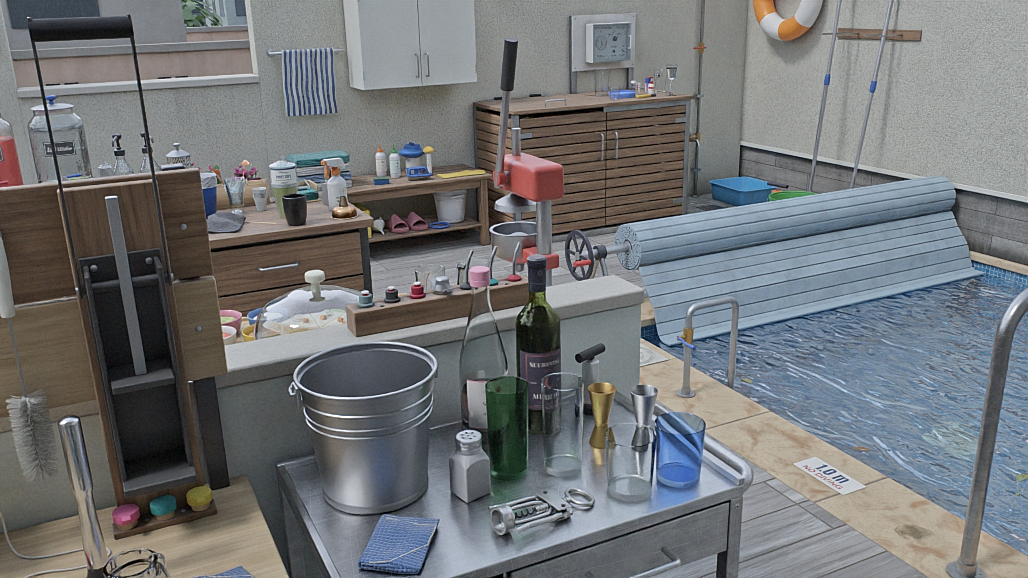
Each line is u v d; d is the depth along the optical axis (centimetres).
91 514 110.2
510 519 121.4
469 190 595.6
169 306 121.9
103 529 126.8
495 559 117.6
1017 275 495.6
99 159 491.2
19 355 116.9
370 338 145.6
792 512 268.2
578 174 558.8
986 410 222.1
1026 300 214.4
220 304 307.7
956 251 513.0
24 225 113.0
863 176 586.6
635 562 128.0
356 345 138.5
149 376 116.6
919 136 539.4
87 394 122.1
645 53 626.6
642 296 166.2
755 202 638.4
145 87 489.6
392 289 148.6
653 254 433.7
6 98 463.9
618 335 166.7
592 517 126.3
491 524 125.3
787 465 294.5
